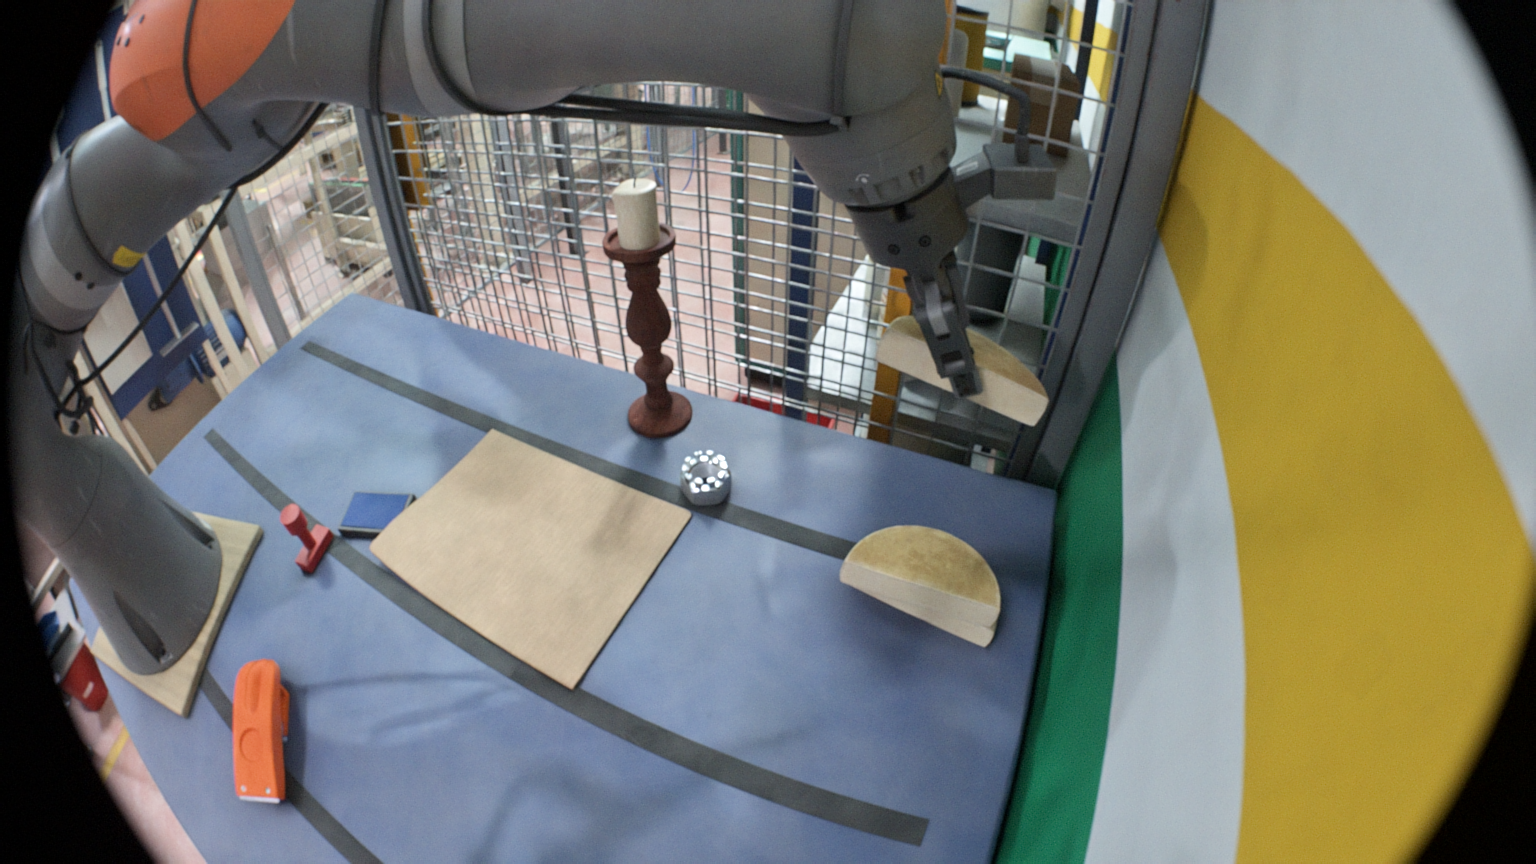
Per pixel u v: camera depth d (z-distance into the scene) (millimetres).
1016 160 357
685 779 415
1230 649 212
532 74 260
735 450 687
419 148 864
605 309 2475
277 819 310
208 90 186
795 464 674
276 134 293
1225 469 278
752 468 668
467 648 483
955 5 459
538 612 516
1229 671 206
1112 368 617
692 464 636
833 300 1804
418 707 432
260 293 1363
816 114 306
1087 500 583
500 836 359
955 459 1136
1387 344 144
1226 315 319
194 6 146
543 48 245
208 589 444
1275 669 170
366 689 434
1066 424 666
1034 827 359
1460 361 99
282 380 760
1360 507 146
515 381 768
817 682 485
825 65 250
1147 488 407
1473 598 74
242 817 296
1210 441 309
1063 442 682
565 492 626
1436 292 113
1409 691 88
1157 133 442
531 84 268
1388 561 121
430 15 217
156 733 315
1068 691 430
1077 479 658
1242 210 307
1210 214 369
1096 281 562
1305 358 210
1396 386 136
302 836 307
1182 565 301
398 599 511
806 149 340
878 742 443
